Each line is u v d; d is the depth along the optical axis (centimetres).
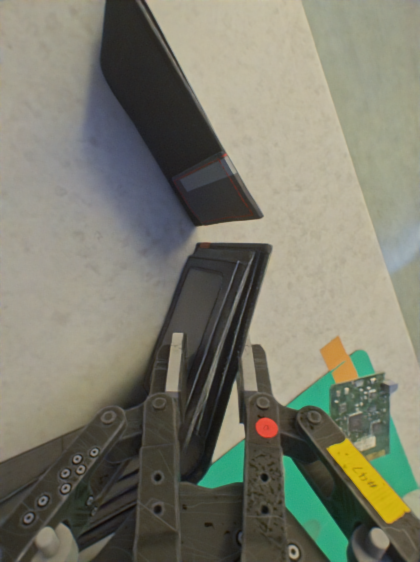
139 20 13.4
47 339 21.1
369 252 30.3
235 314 17.0
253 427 13.0
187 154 17.5
